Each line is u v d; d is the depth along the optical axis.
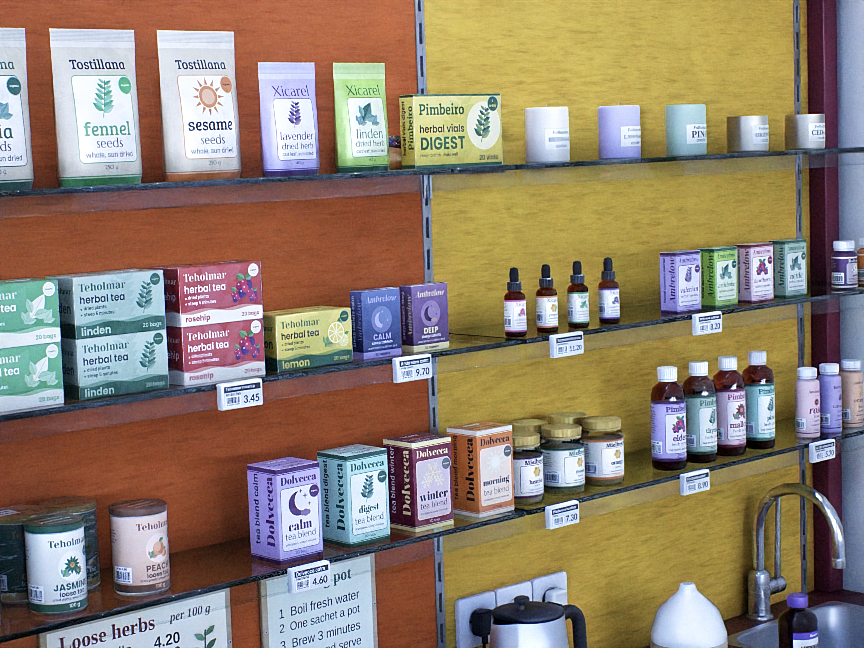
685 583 2.981
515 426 2.844
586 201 3.042
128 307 2.214
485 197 2.878
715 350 3.305
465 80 2.833
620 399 3.130
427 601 2.838
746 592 3.410
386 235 2.737
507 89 2.899
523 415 2.965
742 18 3.307
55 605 2.175
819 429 3.238
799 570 3.525
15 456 2.320
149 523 2.252
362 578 2.731
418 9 2.763
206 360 2.296
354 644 2.727
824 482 3.520
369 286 2.719
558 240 3.000
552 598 2.994
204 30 2.487
